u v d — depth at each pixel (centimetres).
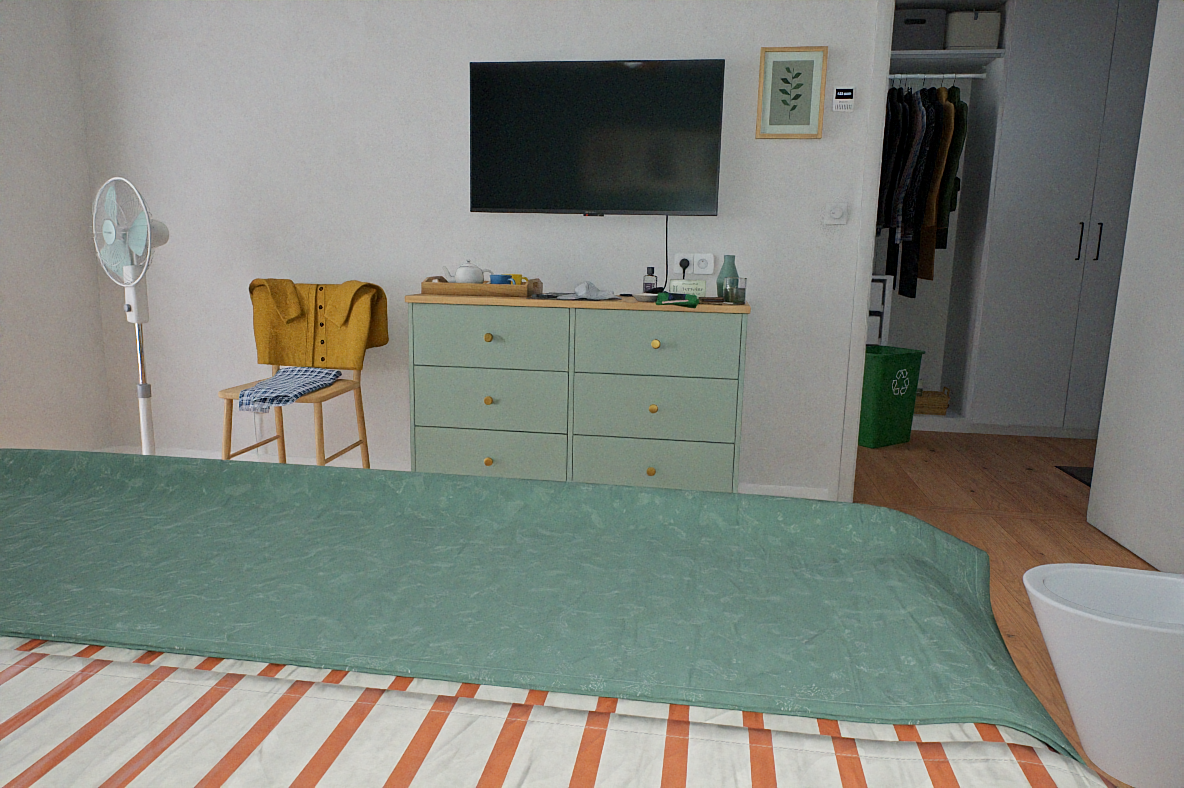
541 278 331.9
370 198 336.7
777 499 120.0
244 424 363.7
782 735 68.5
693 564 109.2
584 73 307.9
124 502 129.0
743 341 278.8
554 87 310.5
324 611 93.3
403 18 321.8
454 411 299.1
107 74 344.3
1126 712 154.6
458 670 80.8
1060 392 460.3
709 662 83.6
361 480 128.3
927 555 114.7
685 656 84.7
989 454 423.5
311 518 123.7
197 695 72.7
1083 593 176.2
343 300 327.0
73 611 91.8
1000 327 459.0
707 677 80.6
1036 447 441.5
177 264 354.9
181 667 82.7
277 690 73.7
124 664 77.6
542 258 330.4
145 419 321.3
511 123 315.3
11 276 317.2
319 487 128.7
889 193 459.5
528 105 313.1
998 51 436.6
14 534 115.2
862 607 96.6
